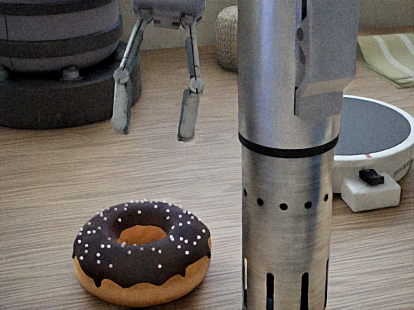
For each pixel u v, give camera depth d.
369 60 0.987
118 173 0.722
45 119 0.814
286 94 0.407
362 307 0.525
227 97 0.901
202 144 0.779
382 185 0.645
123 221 0.565
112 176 0.716
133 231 0.568
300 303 0.463
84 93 0.815
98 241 0.531
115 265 0.512
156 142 0.786
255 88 0.414
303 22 0.376
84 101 0.819
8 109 0.815
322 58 0.379
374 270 0.566
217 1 1.098
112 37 0.847
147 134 0.805
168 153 0.761
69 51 0.810
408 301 0.530
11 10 0.789
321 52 0.378
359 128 0.706
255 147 0.428
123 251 0.518
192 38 0.570
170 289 0.516
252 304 0.475
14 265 0.581
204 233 0.548
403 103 0.873
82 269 0.525
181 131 0.557
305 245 0.448
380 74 0.957
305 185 0.432
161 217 0.565
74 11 0.799
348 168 0.657
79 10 0.801
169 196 0.678
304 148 0.420
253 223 0.452
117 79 0.561
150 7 0.566
